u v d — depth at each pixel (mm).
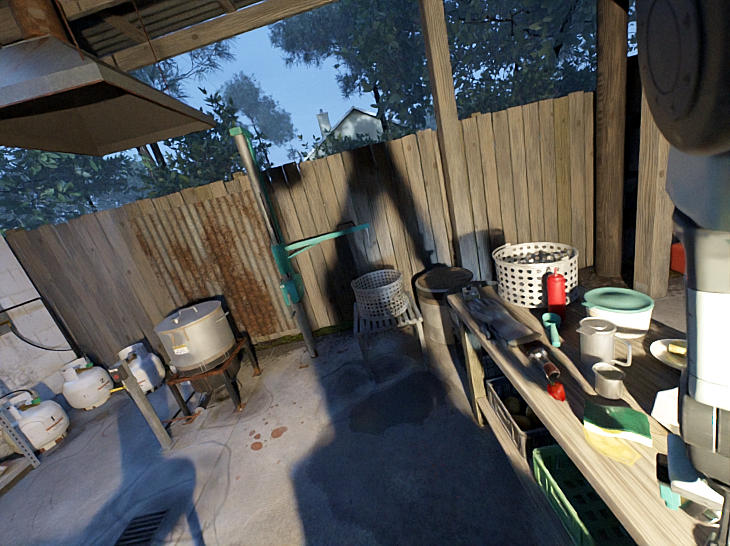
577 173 2541
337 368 2238
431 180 2503
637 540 446
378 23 5704
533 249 1266
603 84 2180
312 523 1222
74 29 1914
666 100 118
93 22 1906
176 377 2013
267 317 2804
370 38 6026
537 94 4612
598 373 657
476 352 1344
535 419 1191
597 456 551
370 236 2627
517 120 2396
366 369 1964
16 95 1189
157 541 1302
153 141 2157
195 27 2156
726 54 80
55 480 1808
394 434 1547
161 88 7198
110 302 2705
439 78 2084
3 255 2385
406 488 1268
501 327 938
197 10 2087
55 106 1671
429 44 2033
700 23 87
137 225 2498
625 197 2622
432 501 1195
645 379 686
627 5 1989
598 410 614
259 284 2690
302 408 1904
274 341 2943
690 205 151
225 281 2681
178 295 2702
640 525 444
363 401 1835
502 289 1265
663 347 752
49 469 1916
